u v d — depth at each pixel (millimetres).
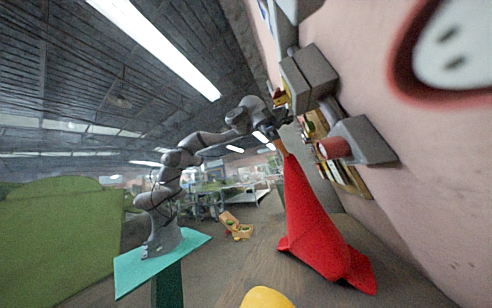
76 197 1201
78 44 2232
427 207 138
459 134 89
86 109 3934
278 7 217
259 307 137
